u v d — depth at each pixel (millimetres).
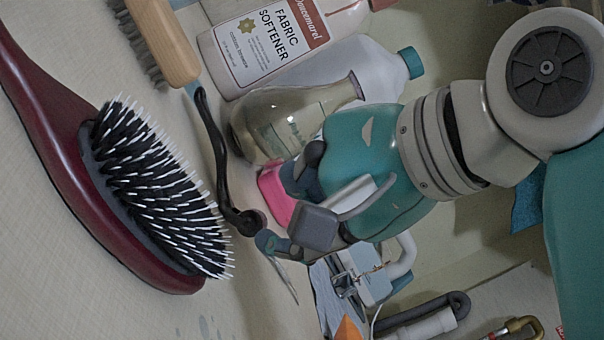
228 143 470
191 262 199
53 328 130
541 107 164
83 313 150
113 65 271
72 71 216
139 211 177
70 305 145
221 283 292
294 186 282
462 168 214
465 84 201
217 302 271
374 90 575
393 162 227
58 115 165
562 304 147
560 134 157
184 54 311
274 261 420
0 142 142
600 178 145
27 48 180
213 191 360
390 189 229
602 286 134
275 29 508
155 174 188
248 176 491
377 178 229
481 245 998
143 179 190
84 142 174
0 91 151
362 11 511
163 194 190
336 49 593
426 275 1019
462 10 712
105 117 172
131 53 309
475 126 192
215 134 361
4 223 129
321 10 505
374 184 230
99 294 165
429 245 973
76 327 142
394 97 605
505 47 183
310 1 506
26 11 188
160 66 310
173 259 207
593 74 149
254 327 309
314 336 451
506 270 920
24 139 158
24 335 115
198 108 363
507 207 949
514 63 177
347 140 245
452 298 879
